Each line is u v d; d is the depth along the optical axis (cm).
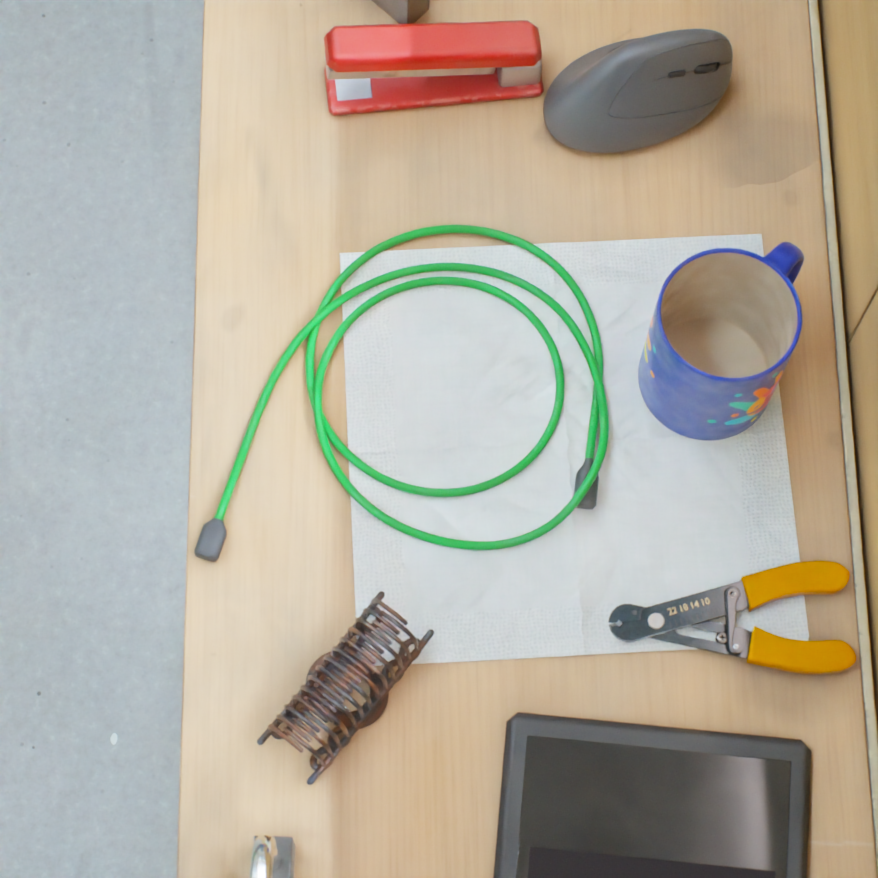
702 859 114.5
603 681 119.1
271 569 121.0
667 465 123.4
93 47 229.8
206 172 129.5
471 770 117.3
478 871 115.4
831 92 132.1
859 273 124.3
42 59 229.2
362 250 127.9
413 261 127.6
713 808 115.4
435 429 123.9
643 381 123.0
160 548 210.8
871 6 120.9
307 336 125.9
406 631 115.8
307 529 121.9
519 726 116.8
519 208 129.0
